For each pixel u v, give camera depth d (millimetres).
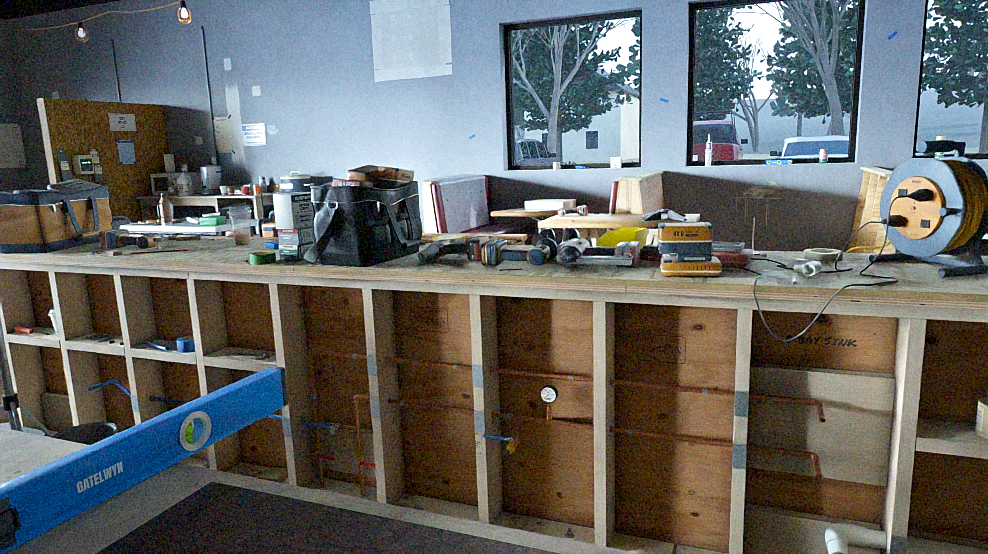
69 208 3030
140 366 2835
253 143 7917
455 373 2361
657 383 2084
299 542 630
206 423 844
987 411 1668
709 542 2117
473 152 6861
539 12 6331
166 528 662
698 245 1878
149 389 2882
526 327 2221
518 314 2223
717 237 6096
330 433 2585
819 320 1869
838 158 5722
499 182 6813
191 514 687
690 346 2023
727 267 1910
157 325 2896
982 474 1786
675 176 6137
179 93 8211
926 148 1821
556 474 2282
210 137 8154
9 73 9222
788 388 1900
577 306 2138
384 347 2359
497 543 616
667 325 2037
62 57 8865
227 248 2856
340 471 2603
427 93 6934
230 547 626
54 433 2988
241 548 624
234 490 733
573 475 2258
